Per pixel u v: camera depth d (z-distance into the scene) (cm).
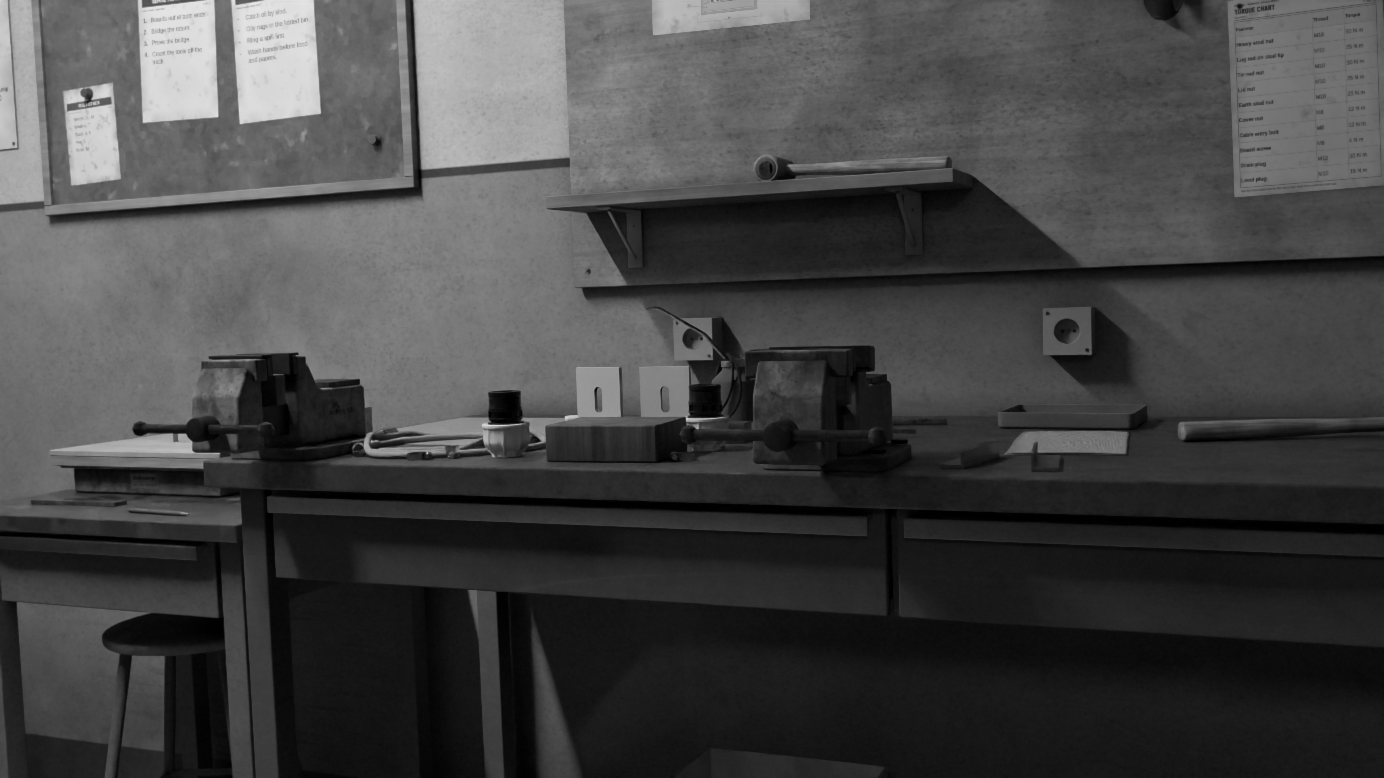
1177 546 145.0
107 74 294.0
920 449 179.7
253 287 283.8
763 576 167.0
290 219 278.7
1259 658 210.7
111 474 257.9
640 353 249.3
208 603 224.0
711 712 248.8
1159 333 213.1
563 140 252.4
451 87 261.1
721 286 241.9
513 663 265.1
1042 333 220.2
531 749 264.9
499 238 259.4
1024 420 201.0
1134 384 215.1
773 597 166.7
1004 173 218.5
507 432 185.2
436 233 264.9
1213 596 146.3
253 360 184.6
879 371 231.5
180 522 219.9
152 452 249.9
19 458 314.8
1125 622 150.2
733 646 246.1
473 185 260.8
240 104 280.1
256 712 200.6
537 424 235.6
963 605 157.3
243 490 198.5
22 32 304.6
